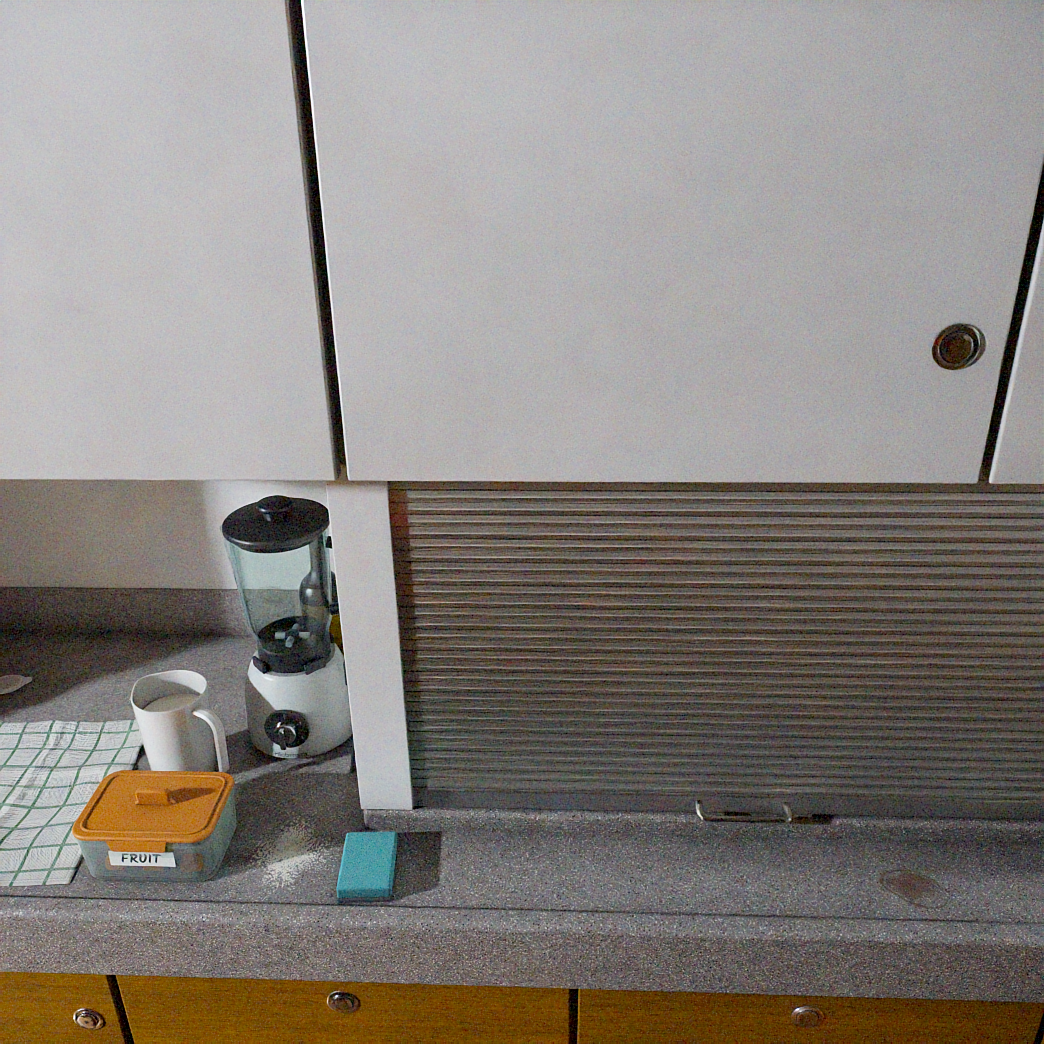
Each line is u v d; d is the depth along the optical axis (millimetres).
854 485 1055
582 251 764
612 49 701
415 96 721
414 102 723
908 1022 1157
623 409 818
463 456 843
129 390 832
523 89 715
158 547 1653
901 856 1226
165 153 747
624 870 1212
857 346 786
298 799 1336
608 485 1069
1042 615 1113
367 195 753
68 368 826
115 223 771
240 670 1618
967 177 727
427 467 849
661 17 691
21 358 824
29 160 754
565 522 1091
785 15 687
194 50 715
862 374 795
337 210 759
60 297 799
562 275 772
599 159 734
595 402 817
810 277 764
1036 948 1075
